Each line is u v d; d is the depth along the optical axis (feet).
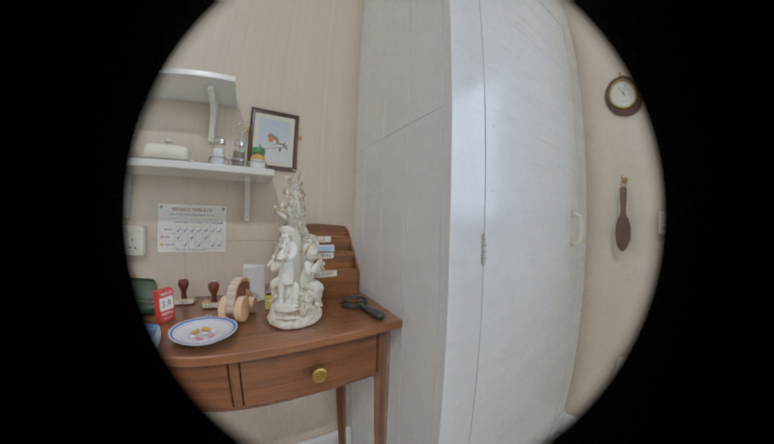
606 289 2.970
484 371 1.937
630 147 2.746
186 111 2.205
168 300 1.588
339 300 2.450
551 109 2.643
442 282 1.736
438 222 1.795
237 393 1.404
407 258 2.123
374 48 2.881
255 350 1.414
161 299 1.518
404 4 2.308
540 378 2.557
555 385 2.850
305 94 2.899
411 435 1.953
